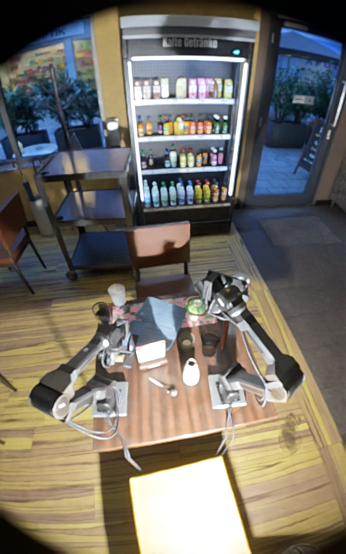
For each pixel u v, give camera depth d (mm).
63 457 1436
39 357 1901
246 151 2954
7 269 2589
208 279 715
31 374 1801
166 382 1036
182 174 2919
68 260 2277
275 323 2169
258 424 1606
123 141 2653
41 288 2405
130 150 2067
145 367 1058
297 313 2248
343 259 2794
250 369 1081
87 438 1523
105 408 899
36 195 2829
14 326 2091
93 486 1340
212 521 915
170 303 1323
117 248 2534
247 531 1200
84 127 4881
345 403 1690
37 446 1467
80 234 2682
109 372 1061
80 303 2286
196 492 989
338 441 1517
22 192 2823
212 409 965
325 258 2797
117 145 2580
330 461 1436
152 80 2189
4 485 1284
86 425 1578
